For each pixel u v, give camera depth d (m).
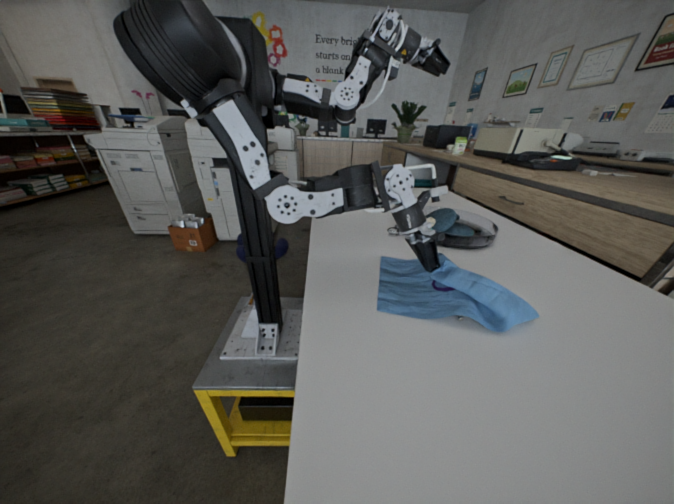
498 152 1.502
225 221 2.171
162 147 1.961
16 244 2.112
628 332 0.405
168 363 1.127
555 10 3.967
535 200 1.051
